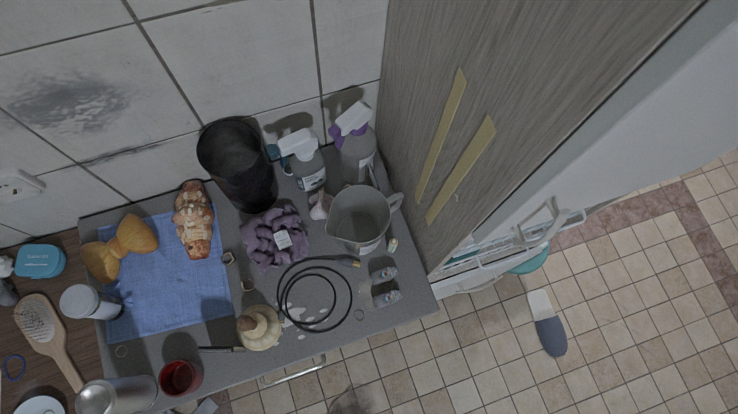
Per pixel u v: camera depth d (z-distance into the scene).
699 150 0.486
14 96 0.553
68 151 0.687
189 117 0.711
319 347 0.827
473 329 1.673
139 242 0.827
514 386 1.620
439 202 0.674
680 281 1.761
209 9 0.531
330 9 0.597
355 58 0.715
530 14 0.326
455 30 0.450
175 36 0.551
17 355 0.835
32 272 0.856
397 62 0.660
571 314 1.705
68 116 0.617
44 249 0.869
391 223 0.903
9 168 0.674
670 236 1.815
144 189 0.875
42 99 0.571
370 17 0.638
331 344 0.830
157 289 0.844
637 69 0.257
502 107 0.407
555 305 1.712
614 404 1.616
